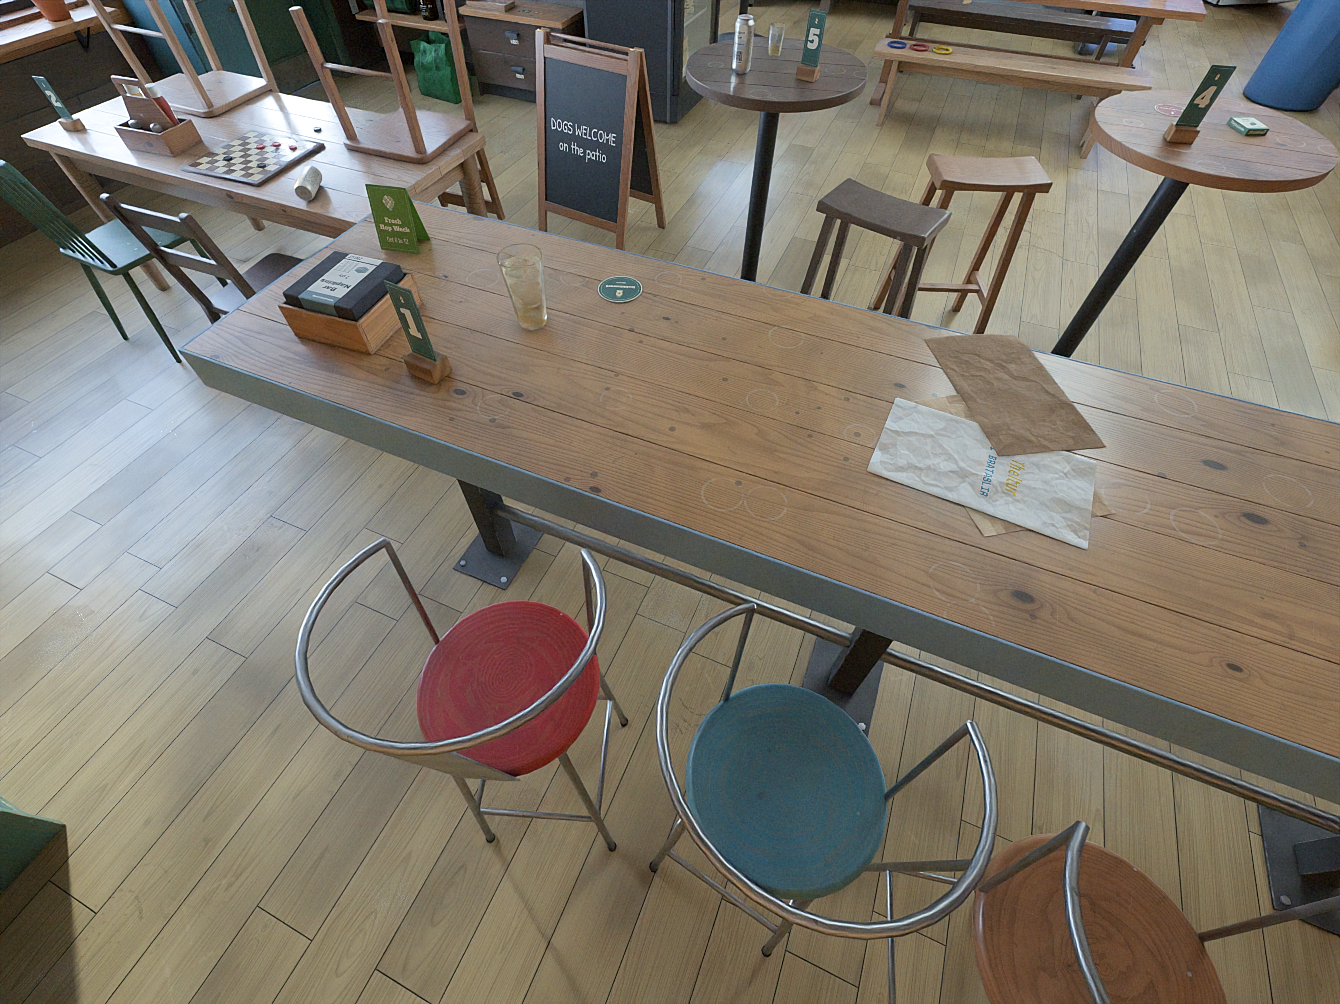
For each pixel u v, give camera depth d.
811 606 0.966
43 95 3.349
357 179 2.300
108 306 2.760
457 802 1.668
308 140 2.480
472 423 1.092
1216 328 2.949
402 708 1.825
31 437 2.508
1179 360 2.804
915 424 1.087
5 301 3.087
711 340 1.236
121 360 2.806
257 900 1.530
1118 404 1.121
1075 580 0.894
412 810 1.656
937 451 1.047
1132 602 0.872
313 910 1.518
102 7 2.478
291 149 2.422
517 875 1.563
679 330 1.256
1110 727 1.791
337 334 1.190
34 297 3.108
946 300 3.090
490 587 2.078
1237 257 3.333
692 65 2.198
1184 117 1.768
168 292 3.134
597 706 1.829
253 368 1.184
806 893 0.902
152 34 2.452
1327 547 0.929
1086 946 0.602
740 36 2.057
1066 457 1.038
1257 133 1.827
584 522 1.065
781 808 0.974
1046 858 0.929
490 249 1.445
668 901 1.529
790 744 1.034
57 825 1.612
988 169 2.361
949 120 4.452
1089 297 2.326
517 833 1.622
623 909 1.519
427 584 2.085
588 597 1.003
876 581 0.893
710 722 1.054
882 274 3.233
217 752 1.748
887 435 1.071
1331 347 2.861
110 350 2.850
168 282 3.189
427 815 1.648
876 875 1.563
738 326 1.264
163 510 2.278
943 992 1.420
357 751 1.750
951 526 0.953
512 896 1.536
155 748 1.755
